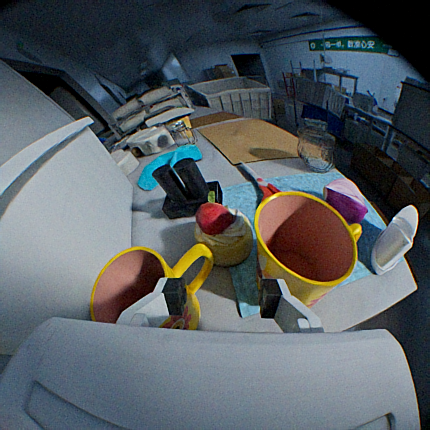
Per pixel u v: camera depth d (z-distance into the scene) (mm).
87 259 178
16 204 84
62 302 133
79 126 139
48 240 124
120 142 642
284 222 123
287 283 96
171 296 92
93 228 196
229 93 448
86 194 187
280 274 95
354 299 116
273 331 165
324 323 135
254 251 195
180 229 264
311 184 165
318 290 80
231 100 525
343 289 128
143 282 209
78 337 66
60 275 136
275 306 78
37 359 60
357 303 113
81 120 142
